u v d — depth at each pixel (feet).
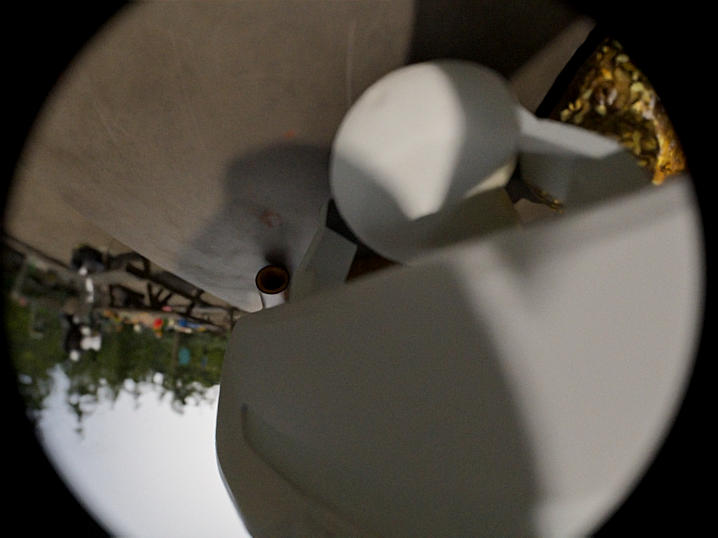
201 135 0.175
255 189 0.274
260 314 0.231
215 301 11.863
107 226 0.269
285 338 0.171
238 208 0.307
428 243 0.186
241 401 0.206
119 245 4.801
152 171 0.197
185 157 0.196
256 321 0.230
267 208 0.317
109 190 0.195
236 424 0.197
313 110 0.174
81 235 3.701
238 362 0.239
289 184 0.273
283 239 0.410
